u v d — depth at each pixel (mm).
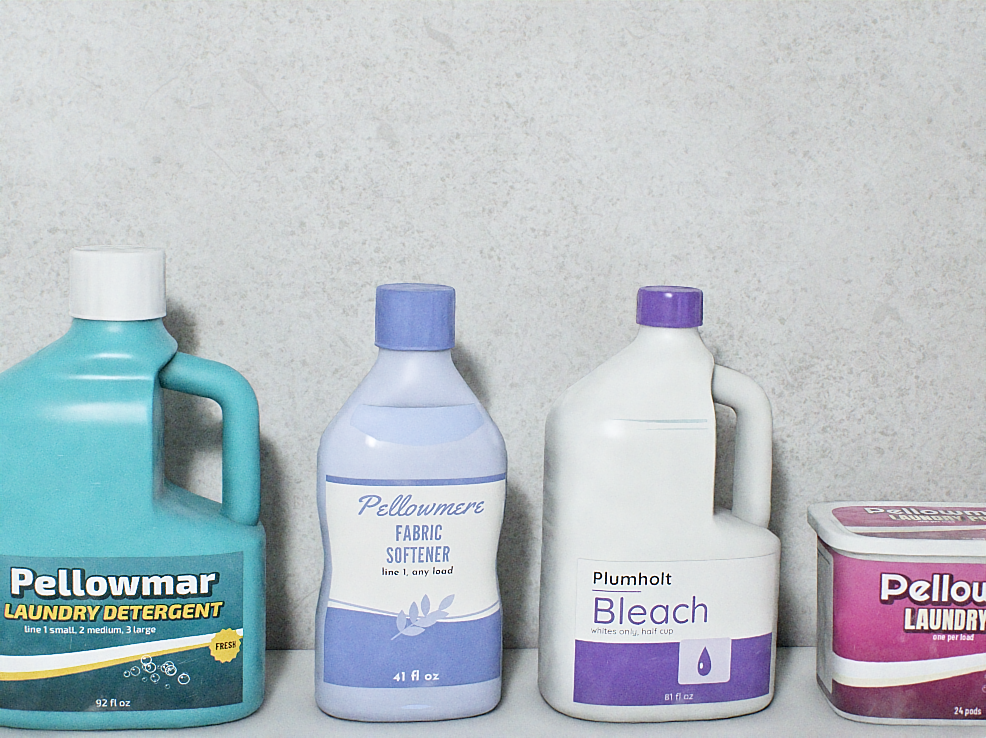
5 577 1112
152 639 1122
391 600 1144
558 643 1170
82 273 1113
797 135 1286
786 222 1294
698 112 1276
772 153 1286
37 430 1097
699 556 1154
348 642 1147
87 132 1239
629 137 1274
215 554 1124
